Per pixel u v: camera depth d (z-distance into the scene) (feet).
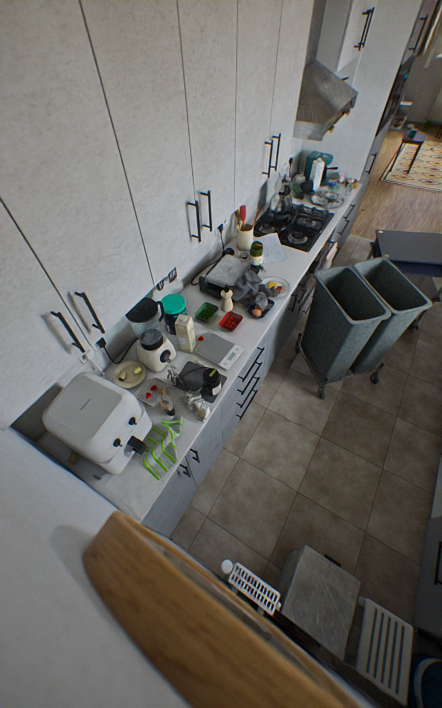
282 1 3.466
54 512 1.186
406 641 4.564
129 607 0.669
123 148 2.421
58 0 1.700
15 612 0.447
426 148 16.787
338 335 6.213
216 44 2.843
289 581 4.627
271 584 5.597
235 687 0.573
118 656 0.536
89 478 4.027
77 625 0.533
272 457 6.995
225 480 6.733
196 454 4.509
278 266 6.534
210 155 3.450
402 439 7.117
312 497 6.449
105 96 2.133
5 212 1.879
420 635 5.142
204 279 5.825
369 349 6.847
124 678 0.490
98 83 2.053
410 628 4.644
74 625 0.526
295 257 6.701
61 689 0.376
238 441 7.256
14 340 2.283
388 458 6.869
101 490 3.930
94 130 2.156
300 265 6.526
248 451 7.102
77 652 0.464
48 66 1.775
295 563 4.797
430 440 7.077
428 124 17.915
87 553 0.886
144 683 0.518
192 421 4.462
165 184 3.009
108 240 2.677
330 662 4.985
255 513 6.311
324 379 7.316
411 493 6.419
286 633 4.730
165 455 4.169
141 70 2.287
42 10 1.657
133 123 2.408
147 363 4.885
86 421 3.426
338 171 8.721
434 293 8.165
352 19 5.438
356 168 8.431
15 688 0.331
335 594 4.330
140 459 4.154
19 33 1.613
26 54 1.670
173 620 0.632
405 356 8.527
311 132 5.091
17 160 1.823
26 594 0.510
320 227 7.252
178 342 5.066
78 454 4.229
